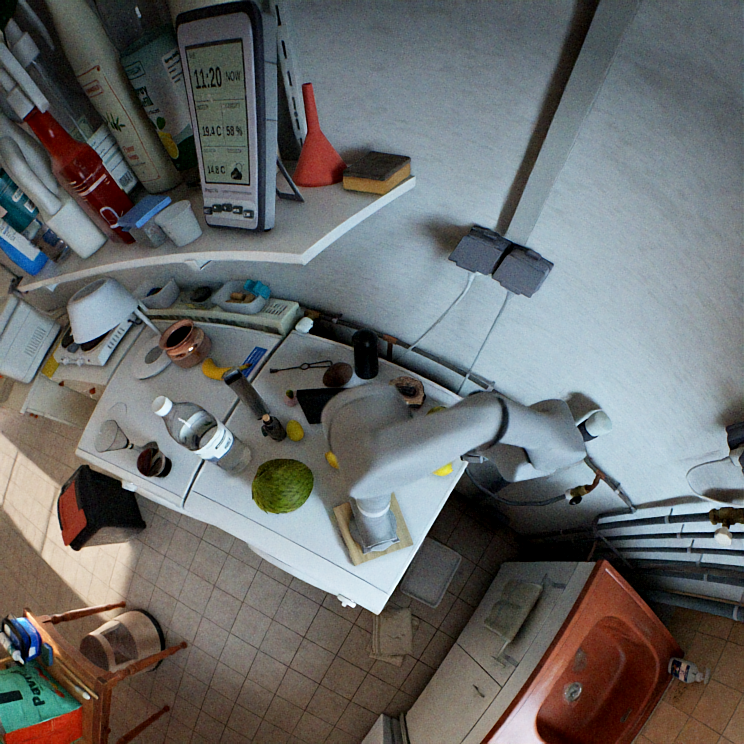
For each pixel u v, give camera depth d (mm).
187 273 351
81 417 903
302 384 576
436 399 574
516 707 763
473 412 159
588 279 145
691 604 565
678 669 662
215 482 643
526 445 217
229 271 358
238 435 613
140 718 1815
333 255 289
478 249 168
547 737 846
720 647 551
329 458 587
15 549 1545
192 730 1802
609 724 858
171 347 450
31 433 1275
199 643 1648
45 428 1278
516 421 177
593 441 504
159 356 526
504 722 776
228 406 592
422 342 509
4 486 1390
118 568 1559
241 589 1562
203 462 642
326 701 1693
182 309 450
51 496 1436
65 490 988
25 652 792
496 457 338
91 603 1625
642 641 716
